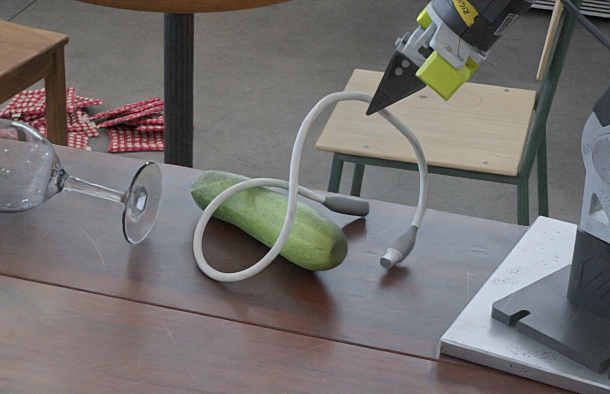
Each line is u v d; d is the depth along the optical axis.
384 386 1.059
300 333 1.116
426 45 1.148
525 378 1.074
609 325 1.095
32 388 1.045
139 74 4.248
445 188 3.696
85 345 1.093
